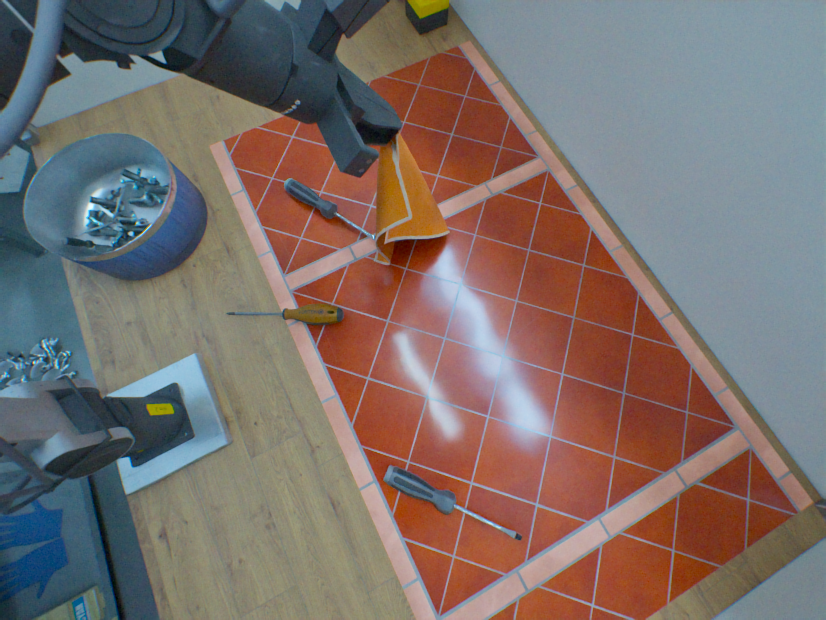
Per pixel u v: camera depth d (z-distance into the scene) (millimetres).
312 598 447
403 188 349
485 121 647
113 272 523
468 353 531
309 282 561
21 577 1095
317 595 448
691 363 528
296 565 457
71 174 541
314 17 210
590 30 474
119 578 1199
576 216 595
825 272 362
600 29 460
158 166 578
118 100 659
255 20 190
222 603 445
